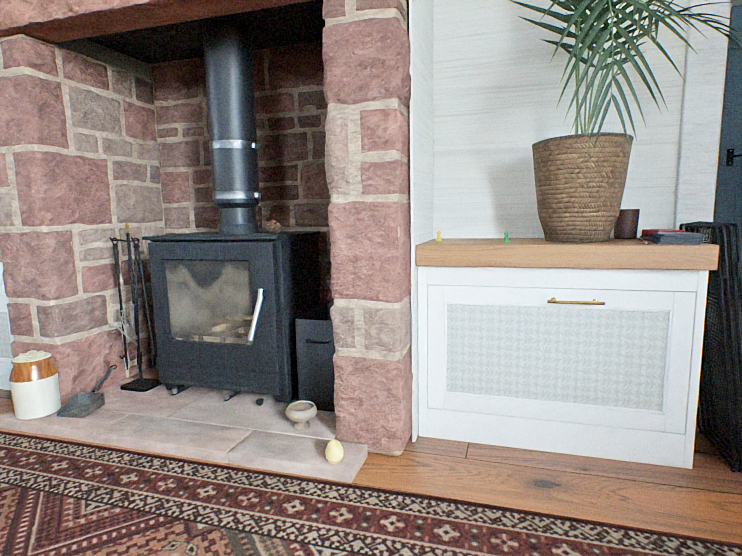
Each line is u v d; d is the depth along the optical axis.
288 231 1.804
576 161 1.194
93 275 1.718
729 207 3.342
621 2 1.130
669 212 1.389
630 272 1.181
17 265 1.584
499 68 1.468
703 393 1.371
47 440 1.416
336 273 1.251
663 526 0.990
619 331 1.217
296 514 1.044
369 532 0.980
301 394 1.530
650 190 1.395
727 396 1.271
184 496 1.119
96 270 1.728
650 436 1.222
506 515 1.026
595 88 1.399
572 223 1.242
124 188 1.841
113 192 1.801
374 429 1.287
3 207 1.559
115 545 0.956
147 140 1.958
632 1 0.963
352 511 1.050
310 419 1.458
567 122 1.434
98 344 1.741
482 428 1.350
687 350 1.169
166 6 1.300
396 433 1.271
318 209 1.839
